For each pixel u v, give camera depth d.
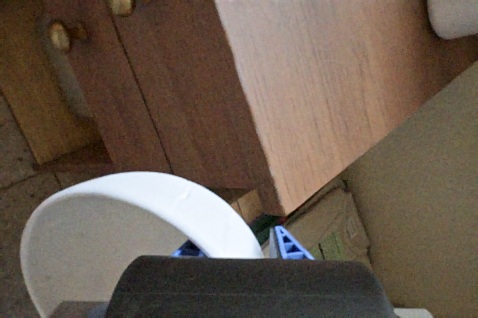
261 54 0.277
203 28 0.269
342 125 0.342
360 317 0.053
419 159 0.720
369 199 0.834
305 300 0.055
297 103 0.302
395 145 0.741
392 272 0.873
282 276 0.060
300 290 0.057
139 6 0.333
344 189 0.778
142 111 0.401
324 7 0.328
